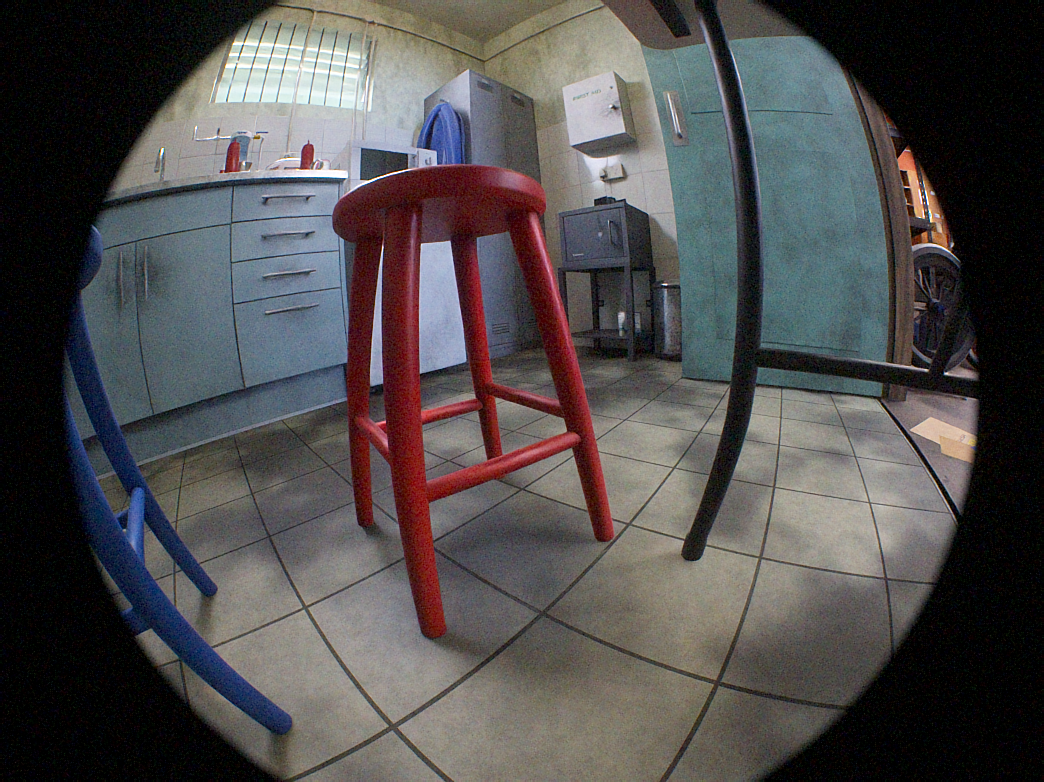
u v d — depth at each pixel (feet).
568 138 6.039
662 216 5.400
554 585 1.222
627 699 0.688
